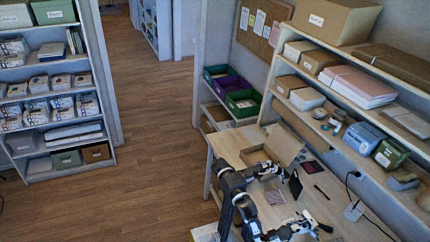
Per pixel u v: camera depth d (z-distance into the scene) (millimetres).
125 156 3303
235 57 2982
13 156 2672
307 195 1724
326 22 1413
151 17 5477
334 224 1556
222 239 1805
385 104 1340
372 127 1453
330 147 1697
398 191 1254
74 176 3054
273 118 2313
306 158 1990
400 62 1152
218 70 3121
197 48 2963
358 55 1276
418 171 1299
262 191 1756
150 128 3738
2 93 2301
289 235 1282
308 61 1624
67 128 2952
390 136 1445
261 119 2273
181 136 3593
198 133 3638
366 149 1412
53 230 2519
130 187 2920
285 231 1299
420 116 1278
